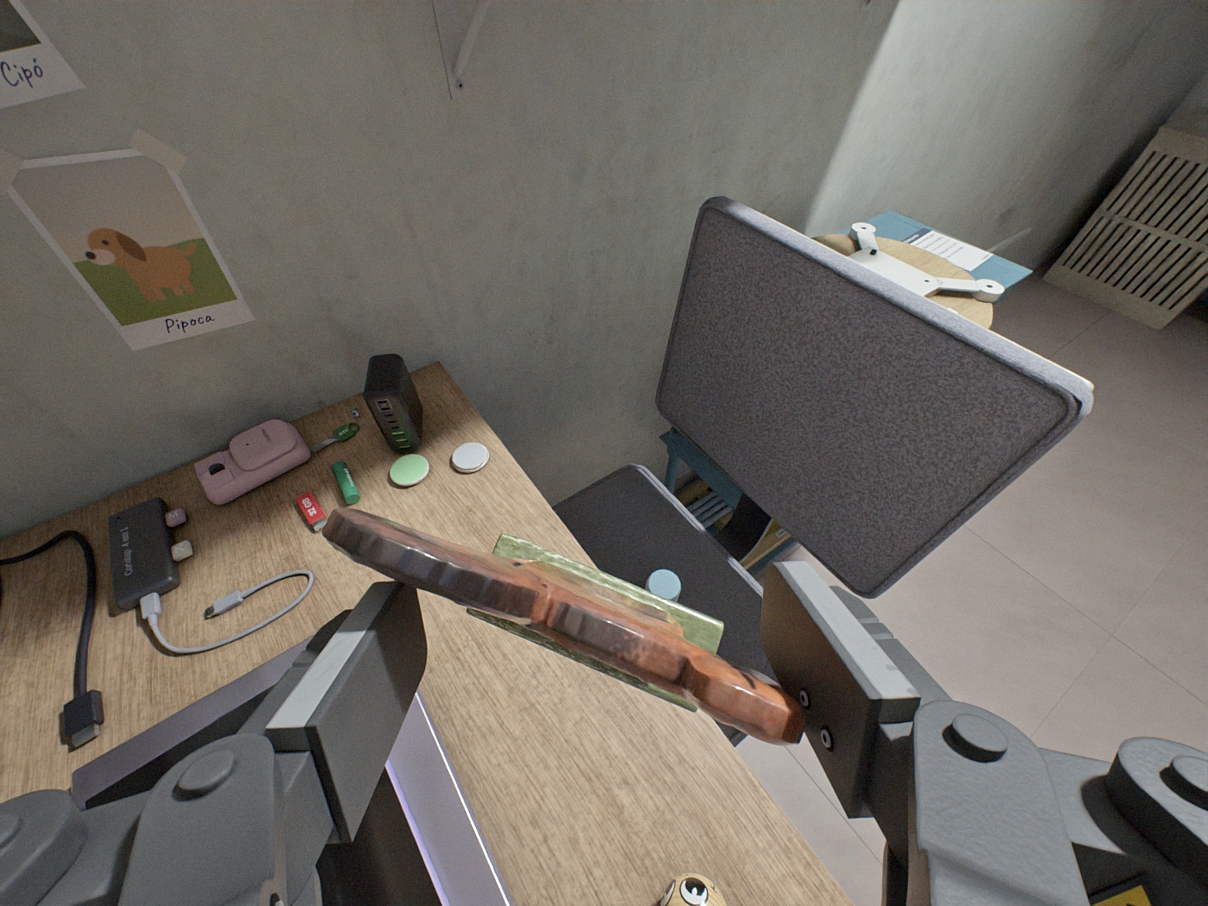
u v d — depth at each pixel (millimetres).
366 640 78
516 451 853
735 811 330
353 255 490
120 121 344
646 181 637
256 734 60
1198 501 1349
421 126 451
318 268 480
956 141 1024
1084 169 1620
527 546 154
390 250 508
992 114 1037
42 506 477
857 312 434
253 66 364
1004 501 1356
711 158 674
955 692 1056
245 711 344
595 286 706
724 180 716
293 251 458
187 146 372
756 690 75
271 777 54
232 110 373
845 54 691
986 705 1039
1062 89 1148
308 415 564
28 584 438
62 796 53
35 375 409
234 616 418
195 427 512
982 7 793
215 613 415
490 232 559
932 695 67
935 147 992
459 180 502
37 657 398
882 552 510
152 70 338
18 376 403
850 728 67
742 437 607
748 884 307
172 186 381
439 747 337
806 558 1256
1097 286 1893
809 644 79
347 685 70
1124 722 1017
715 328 586
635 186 632
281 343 506
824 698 75
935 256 840
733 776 343
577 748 354
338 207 456
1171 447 1468
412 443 516
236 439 494
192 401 493
